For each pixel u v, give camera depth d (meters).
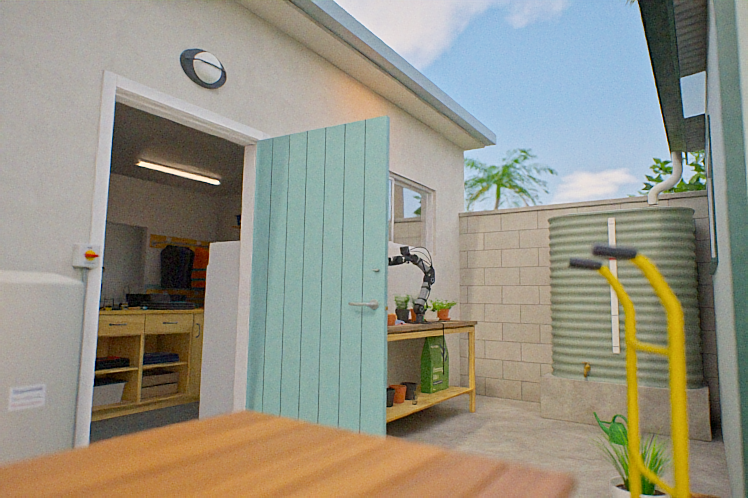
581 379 4.235
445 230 5.383
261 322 2.935
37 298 1.580
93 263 2.182
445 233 5.380
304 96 3.523
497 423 4.135
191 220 7.725
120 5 2.408
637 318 4.047
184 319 4.681
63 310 1.660
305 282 2.803
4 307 1.517
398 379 4.415
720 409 3.924
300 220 2.867
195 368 4.757
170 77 2.621
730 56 1.492
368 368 2.544
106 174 2.297
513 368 5.190
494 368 5.303
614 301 4.137
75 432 2.134
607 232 4.243
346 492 0.670
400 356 4.463
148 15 2.531
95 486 0.678
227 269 3.446
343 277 2.678
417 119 4.957
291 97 3.408
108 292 8.758
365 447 0.876
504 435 3.767
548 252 5.109
